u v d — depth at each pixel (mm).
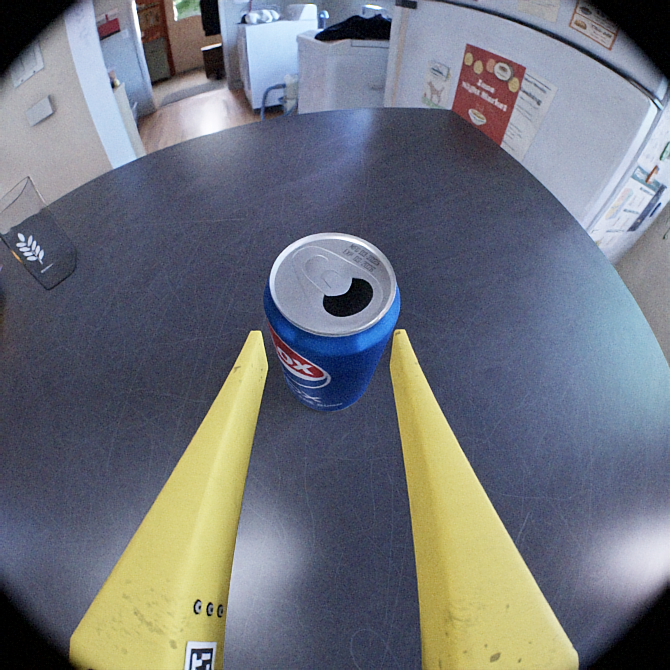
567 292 291
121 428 206
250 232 305
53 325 246
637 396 230
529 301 280
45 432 193
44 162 509
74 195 360
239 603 152
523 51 329
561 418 222
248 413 85
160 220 316
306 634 143
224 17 1836
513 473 202
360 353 129
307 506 191
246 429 82
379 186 350
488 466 205
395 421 222
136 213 324
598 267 319
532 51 310
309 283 132
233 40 2162
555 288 292
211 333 250
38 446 185
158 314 256
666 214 541
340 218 318
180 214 320
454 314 267
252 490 194
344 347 125
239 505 70
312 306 127
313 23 1577
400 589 162
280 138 406
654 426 211
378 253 140
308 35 1065
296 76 1884
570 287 295
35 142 436
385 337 133
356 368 145
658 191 404
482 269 295
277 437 213
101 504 174
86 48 351
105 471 187
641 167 302
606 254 658
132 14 1281
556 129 379
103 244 300
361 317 125
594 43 176
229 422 70
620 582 129
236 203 328
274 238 301
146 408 216
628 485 184
